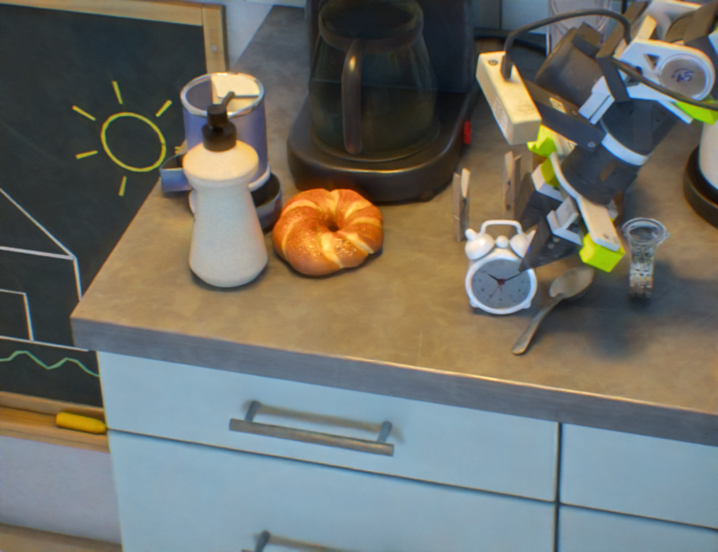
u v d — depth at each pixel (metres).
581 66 1.705
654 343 1.798
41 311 2.704
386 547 1.972
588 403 1.749
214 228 1.850
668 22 1.716
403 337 1.816
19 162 2.568
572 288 1.863
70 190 2.571
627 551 1.888
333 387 1.819
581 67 1.705
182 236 1.956
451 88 2.075
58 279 2.663
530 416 1.775
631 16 1.703
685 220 1.953
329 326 1.833
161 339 1.843
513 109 1.648
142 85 2.446
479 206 1.983
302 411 1.900
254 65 2.221
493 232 1.946
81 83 2.470
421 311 1.847
